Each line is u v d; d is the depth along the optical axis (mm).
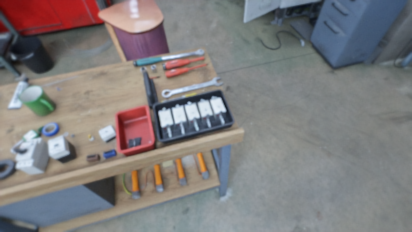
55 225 1134
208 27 2593
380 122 1775
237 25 2607
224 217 1382
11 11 2203
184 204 1432
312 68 2156
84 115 869
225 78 2096
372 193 1452
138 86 956
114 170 726
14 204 866
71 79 988
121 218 1389
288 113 1844
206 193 1471
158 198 1204
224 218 1379
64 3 2277
